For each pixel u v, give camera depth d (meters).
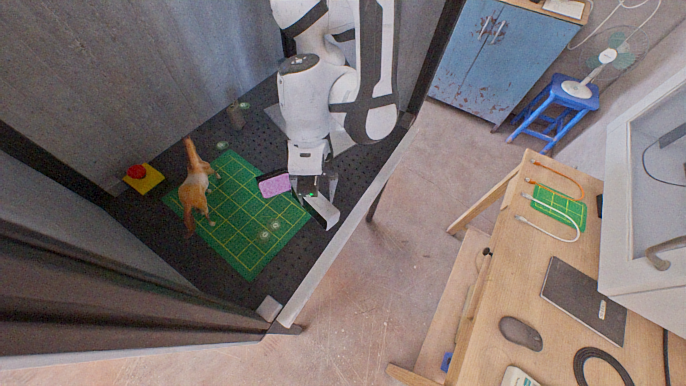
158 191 0.667
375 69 0.342
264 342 1.258
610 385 0.596
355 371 1.215
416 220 1.673
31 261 0.095
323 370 1.211
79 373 1.153
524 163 0.958
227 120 0.836
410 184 1.829
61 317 0.123
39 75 0.463
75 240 0.290
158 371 1.173
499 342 0.631
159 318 0.195
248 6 0.754
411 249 1.563
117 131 0.620
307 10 0.527
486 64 1.802
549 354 0.623
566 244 0.786
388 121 0.394
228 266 0.584
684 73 0.590
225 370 1.190
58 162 0.520
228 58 0.784
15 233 0.106
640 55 1.630
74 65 0.496
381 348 1.272
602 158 1.445
